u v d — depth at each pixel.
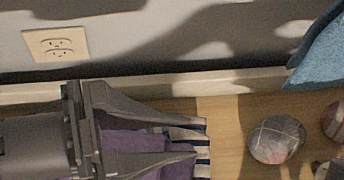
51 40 0.736
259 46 0.849
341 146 0.934
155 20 0.723
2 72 0.862
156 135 0.810
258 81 0.886
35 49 0.768
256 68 0.869
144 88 0.870
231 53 0.869
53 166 0.485
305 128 0.940
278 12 0.730
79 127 0.465
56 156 0.482
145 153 0.509
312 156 0.928
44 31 0.714
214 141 0.927
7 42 0.748
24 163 0.480
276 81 0.894
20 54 0.796
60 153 0.482
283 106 0.948
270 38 0.820
